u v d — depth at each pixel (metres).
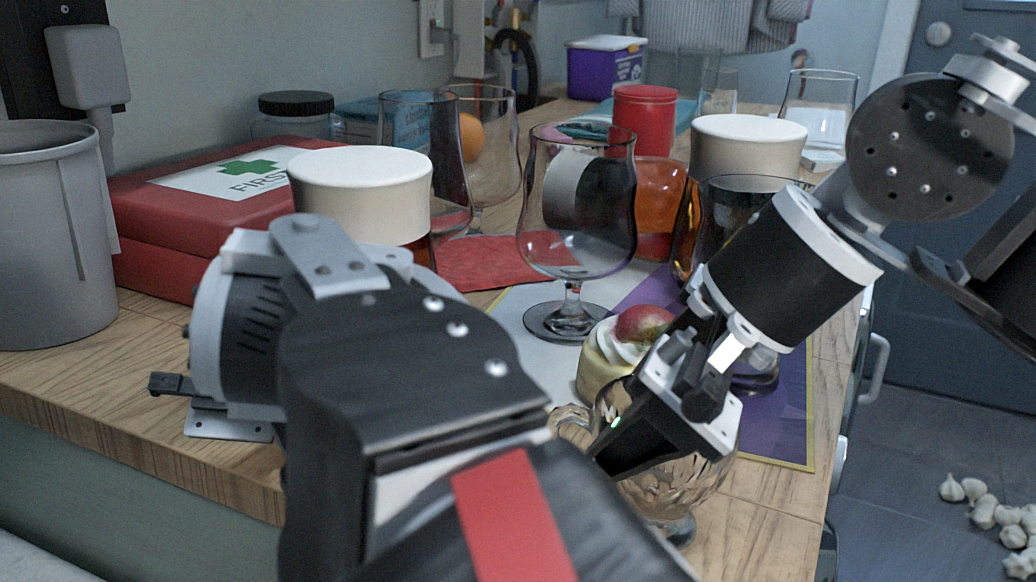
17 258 0.539
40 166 0.526
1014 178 2.144
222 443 0.472
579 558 0.159
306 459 0.198
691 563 0.390
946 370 2.399
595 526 0.163
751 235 0.332
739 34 1.703
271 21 0.977
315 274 0.237
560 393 0.533
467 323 0.223
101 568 0.571
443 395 0.191
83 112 0.722
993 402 2.372
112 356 0.566
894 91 0.293
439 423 0.181
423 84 1.319
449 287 0.277
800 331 0.332
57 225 0.547
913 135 0.295
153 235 0.626
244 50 0.947
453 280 0.692
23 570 0.558
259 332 0.256
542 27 1.703
